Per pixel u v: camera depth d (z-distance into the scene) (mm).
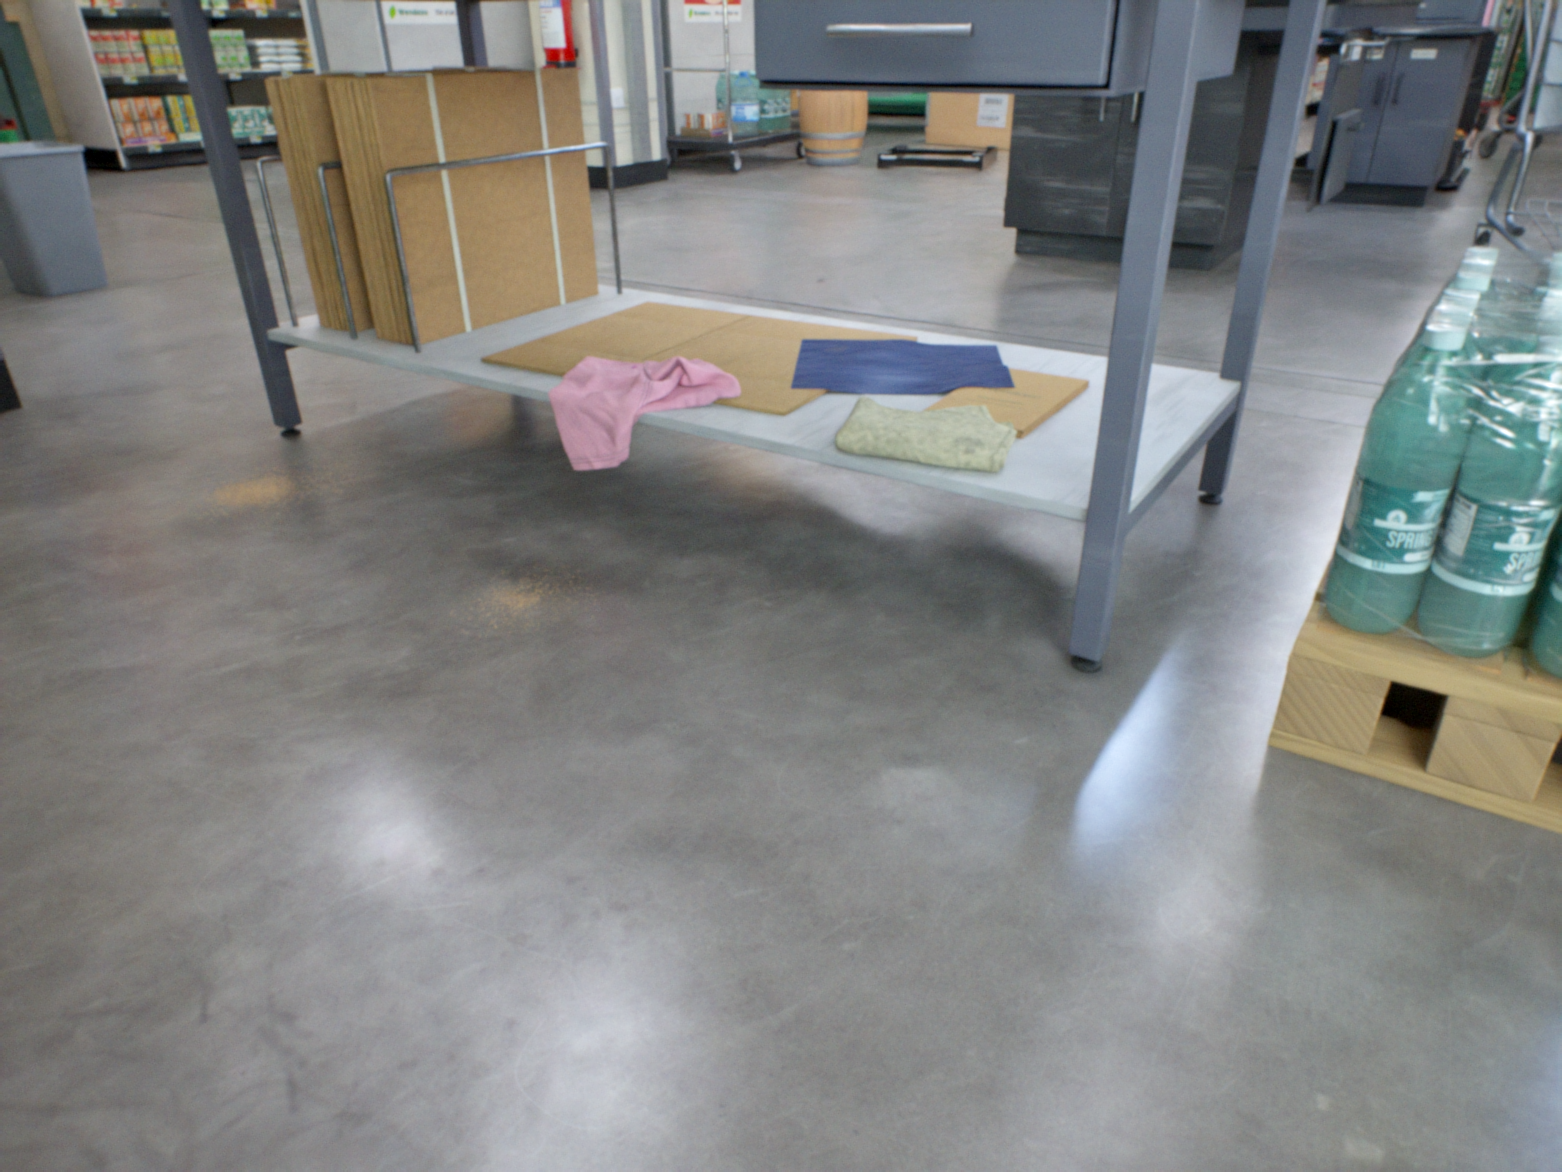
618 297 2297
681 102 6481
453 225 1961
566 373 1769
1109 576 1281
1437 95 4344
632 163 5495
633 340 1951
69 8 5861
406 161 1849
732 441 1535
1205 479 1804
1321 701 1160
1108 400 1195
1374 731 1199
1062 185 3584
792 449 1481
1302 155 5376
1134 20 1071
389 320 1970
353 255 2008
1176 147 1056
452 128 1910
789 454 1487
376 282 1947
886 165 6051
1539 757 1062
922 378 1742
